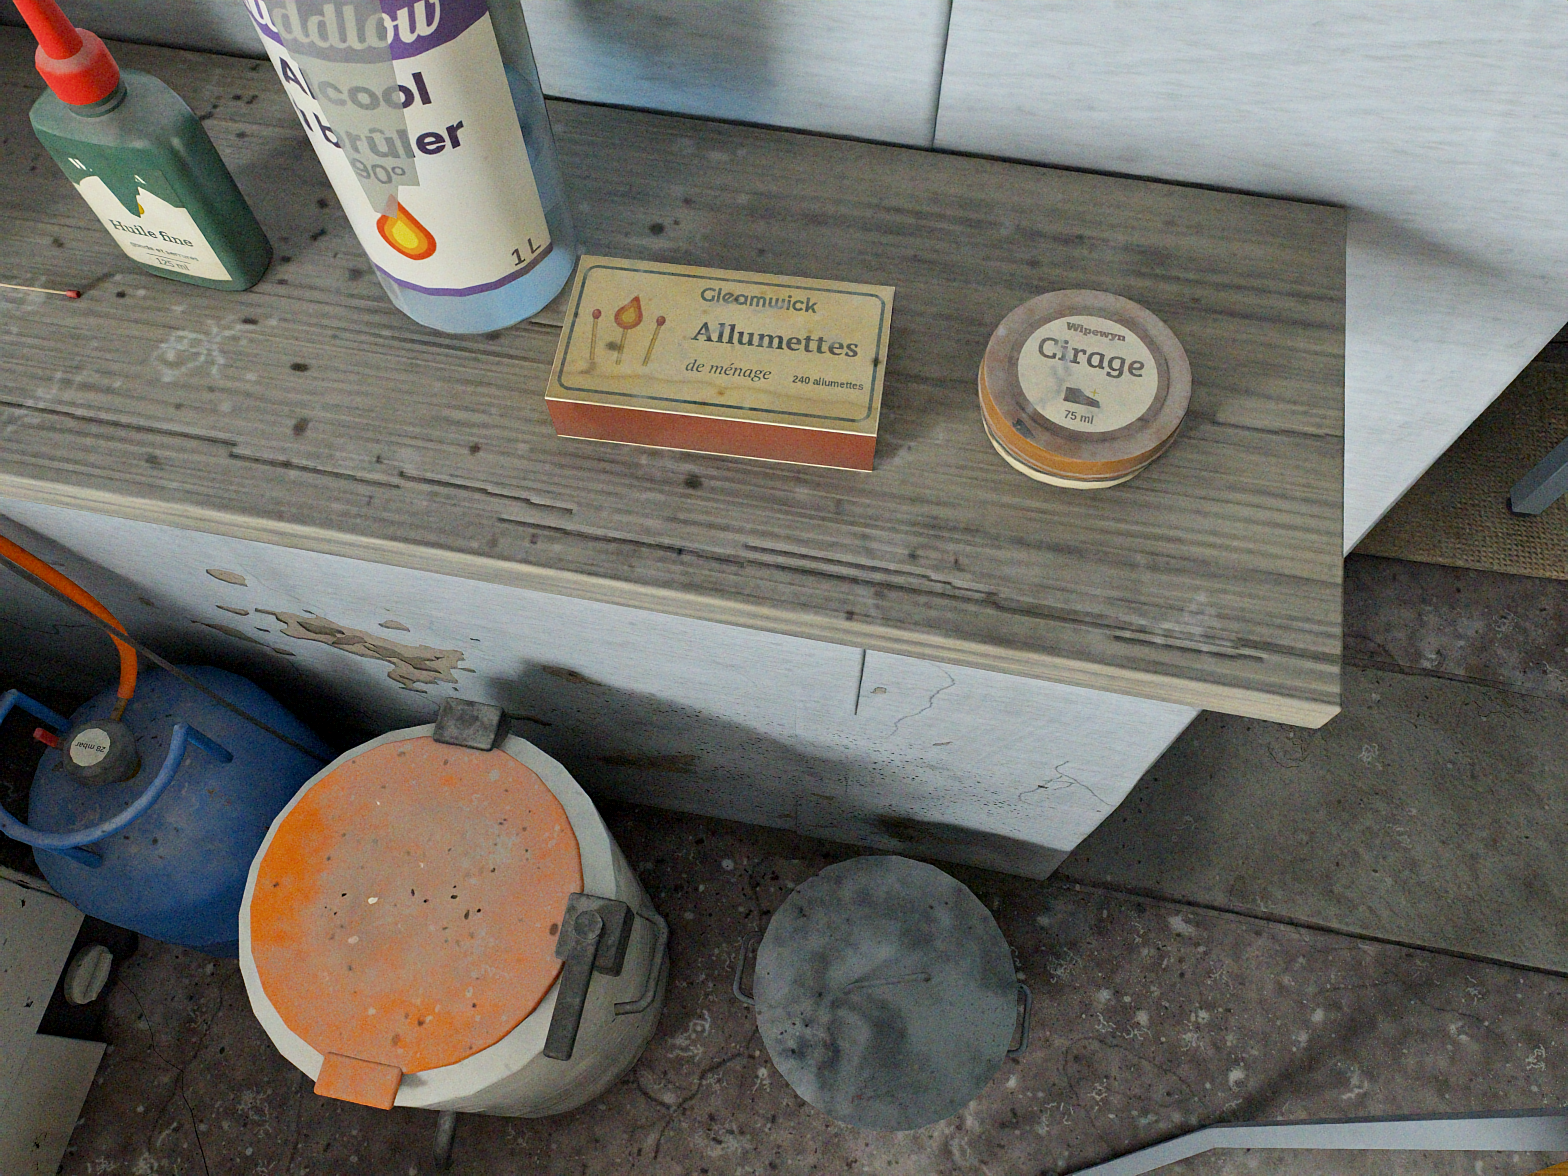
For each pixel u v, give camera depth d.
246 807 1.330
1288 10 0.429
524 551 0.441
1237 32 0.441
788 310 0.451
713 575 0.436
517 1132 1.574
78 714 1.353
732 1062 1.605
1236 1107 1.573
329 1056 1.052
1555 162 0.464
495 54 0.379
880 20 0.466
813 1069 1.324
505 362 0.475
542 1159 1.561
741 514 0.446
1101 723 1.100
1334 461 0.451
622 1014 1.222
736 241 0.497
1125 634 0.424
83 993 1.543
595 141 0.521
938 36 0.467
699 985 1.645
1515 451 1.953
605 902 1.101
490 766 1.156
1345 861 1.701
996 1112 1.576
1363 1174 1.538
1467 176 0.478
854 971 1.354
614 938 1.088
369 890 1.102
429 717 1.535
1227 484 0.448
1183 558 0.436
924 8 0.457
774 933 1.391
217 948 1.482
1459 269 0.523
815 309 0.451
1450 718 1.784
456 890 1.100
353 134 0.385
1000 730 1.165
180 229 0.456
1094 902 1.682
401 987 1.069
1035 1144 1.559
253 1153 1.570
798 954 1.368
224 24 0.536
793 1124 1.573
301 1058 1.080
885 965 1.355
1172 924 1.669
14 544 1.177
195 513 0.453
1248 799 1.738
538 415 0.465
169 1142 1.578
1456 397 0.599
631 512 0.447
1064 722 1.115
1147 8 0.439
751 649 1.096
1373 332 0.569
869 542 0.440
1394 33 0.429
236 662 1.484
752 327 0.448
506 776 1.151
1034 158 0.514
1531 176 0.472
